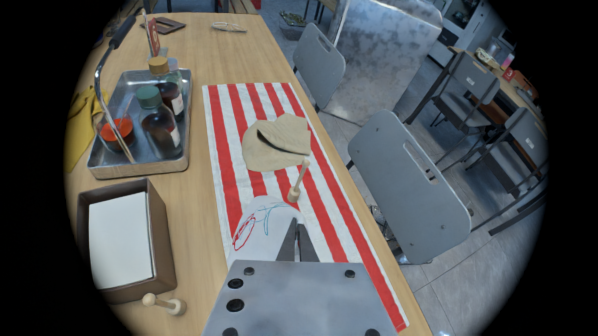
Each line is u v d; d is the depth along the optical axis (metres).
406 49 1.244
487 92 1.145
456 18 3.013
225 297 0.095
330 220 0.373
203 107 0.474
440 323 0.967
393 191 0.515
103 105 0.225
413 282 1.081
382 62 1.349
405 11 1.108
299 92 0.592
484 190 1.683
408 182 0.481
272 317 0.087
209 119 0.454
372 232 0.378
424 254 0.443
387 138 0.529
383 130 0.540
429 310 1.002
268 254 0.272
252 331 0.079
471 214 0.375
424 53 1.225
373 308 0.094
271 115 0.506
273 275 0.114
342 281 0.113
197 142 0.411
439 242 0.416
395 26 1.172
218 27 0.746
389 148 0.525
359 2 1.138
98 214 0.235
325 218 0.374
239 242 0.290
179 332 0.230
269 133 0.432
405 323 0.293
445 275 1.141
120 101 0.421
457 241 0.385
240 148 0.425
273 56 0.687
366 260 0.343
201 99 0.488
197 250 0.296
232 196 0.359
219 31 0.727
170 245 0.287
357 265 0.128
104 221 0.232
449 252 1.241
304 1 3.902
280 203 0.291
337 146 1.586
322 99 0.739
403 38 1.205
